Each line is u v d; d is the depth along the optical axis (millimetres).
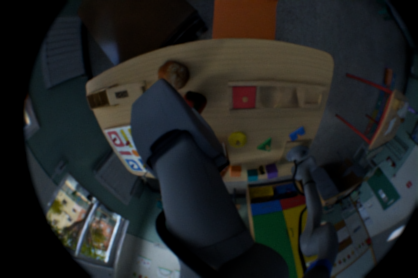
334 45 755
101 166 959
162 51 291
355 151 1739
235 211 78
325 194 1280
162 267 776
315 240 115
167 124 108
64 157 412
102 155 1037
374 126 1358
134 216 1321
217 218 63
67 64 338
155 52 289
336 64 868
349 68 862
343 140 1495
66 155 446
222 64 327
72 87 525
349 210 1233
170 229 58
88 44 563
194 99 318
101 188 874
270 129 456
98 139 997
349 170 1374
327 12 561
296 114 421
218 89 369
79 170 596
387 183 1227
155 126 108
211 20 726
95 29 293
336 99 1097
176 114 108
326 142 1482
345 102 1112
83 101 731
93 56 679
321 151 1587
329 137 1430
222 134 463
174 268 818
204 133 118
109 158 1084
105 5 216
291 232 1066
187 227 55
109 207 888
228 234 55
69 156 488
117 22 333
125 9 299
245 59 319
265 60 320
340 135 1424
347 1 375
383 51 543
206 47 297
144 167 536
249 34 490
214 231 55
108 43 392
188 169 89
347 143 1551
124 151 507
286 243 942
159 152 108
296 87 348
